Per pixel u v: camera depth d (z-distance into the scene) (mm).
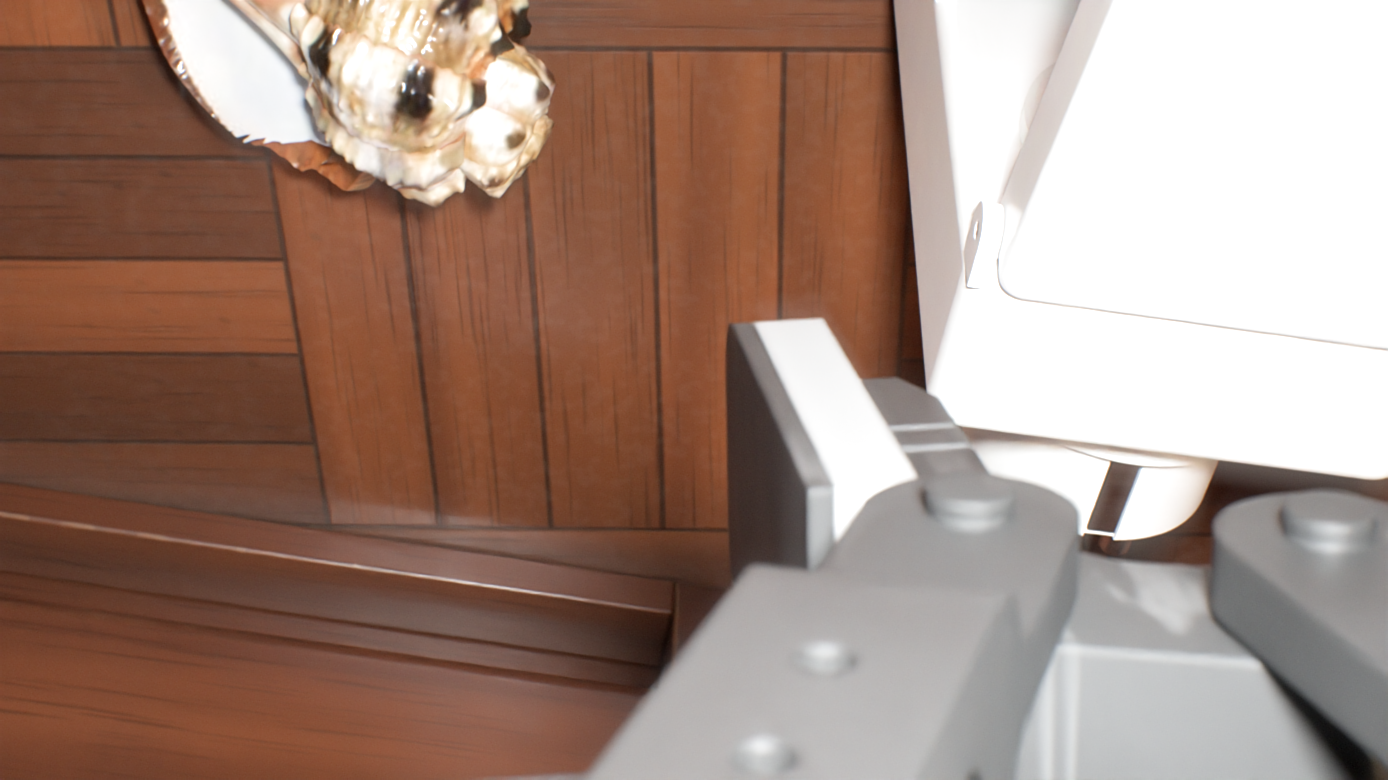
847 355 441
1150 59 228
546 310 435
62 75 402
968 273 267
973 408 279
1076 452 304
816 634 95
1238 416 279
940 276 285
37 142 412
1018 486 125
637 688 433
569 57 397
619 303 434
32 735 396
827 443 135
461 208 420
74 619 418
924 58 319
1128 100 234
